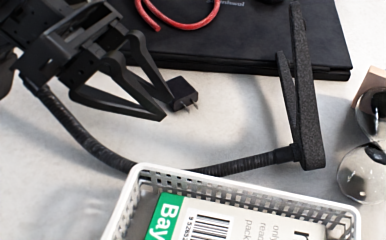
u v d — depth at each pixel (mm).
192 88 549
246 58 595
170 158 501
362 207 516
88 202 447
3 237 408
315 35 660
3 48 365
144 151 500
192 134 530
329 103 614
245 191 451
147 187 472
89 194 453
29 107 504
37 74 316
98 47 354
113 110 371
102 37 414
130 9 606
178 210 436
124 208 415
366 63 689
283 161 489
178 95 537
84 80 349
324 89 630
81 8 352
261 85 608
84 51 339
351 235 450
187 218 432
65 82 348
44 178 453
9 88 412
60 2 370
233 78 605
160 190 473
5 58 380
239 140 539
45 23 360
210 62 584
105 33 408
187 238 420
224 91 586
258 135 551
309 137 473
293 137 522
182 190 458
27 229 417
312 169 492
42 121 496
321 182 526
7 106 498
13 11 353
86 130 473
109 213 445
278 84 616
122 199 406
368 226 501
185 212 436
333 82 644
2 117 488
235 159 520
